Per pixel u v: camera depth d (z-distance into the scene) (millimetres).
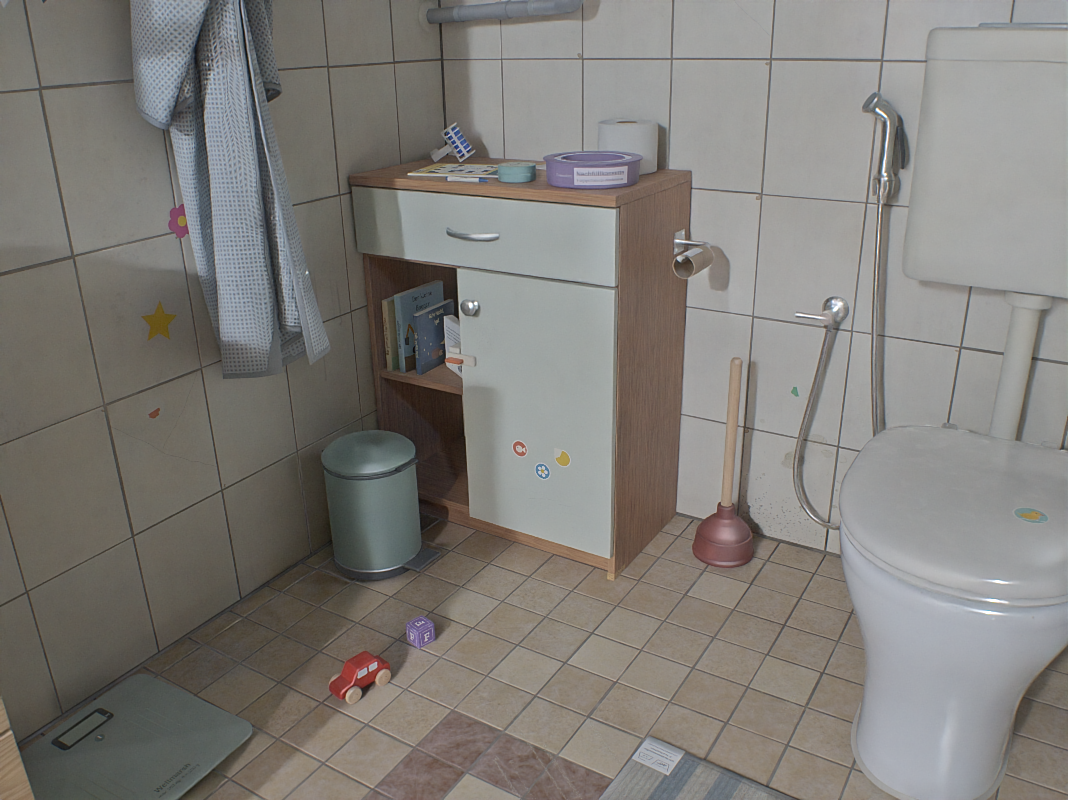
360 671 1558
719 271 1881
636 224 1658
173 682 1614
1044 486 1274
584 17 1848
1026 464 1339
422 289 2023
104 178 1414
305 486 1947
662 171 1826
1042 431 1645
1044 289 1436
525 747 1452
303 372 1877
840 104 1643
